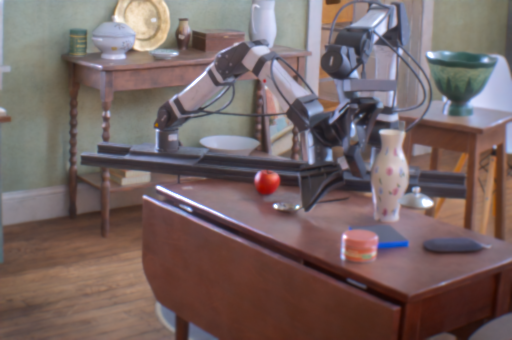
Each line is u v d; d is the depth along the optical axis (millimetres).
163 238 2394
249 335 2124
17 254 3968
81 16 4484
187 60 4381
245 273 2128
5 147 4319
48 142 4449
